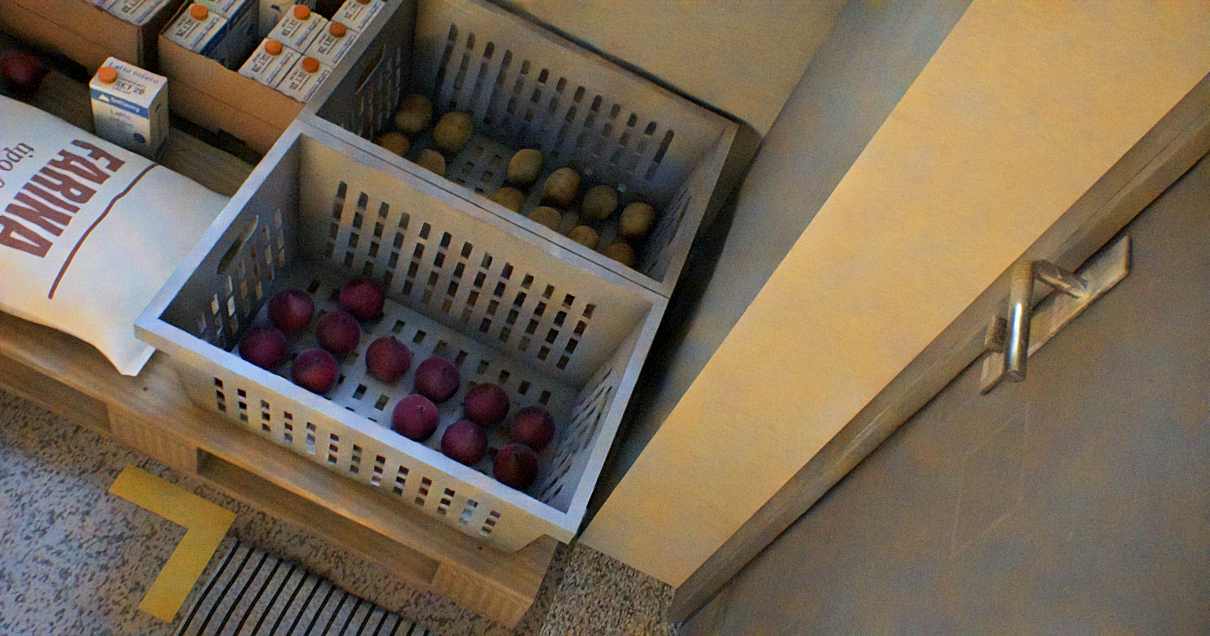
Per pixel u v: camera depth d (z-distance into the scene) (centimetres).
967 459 100.0
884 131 99.0
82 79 189.9
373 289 169.9
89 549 157.4
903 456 115.8
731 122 185.1
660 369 177.7
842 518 125.2
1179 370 73.9
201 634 154.9
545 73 194.7
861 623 106.0
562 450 164.7
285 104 173.3
